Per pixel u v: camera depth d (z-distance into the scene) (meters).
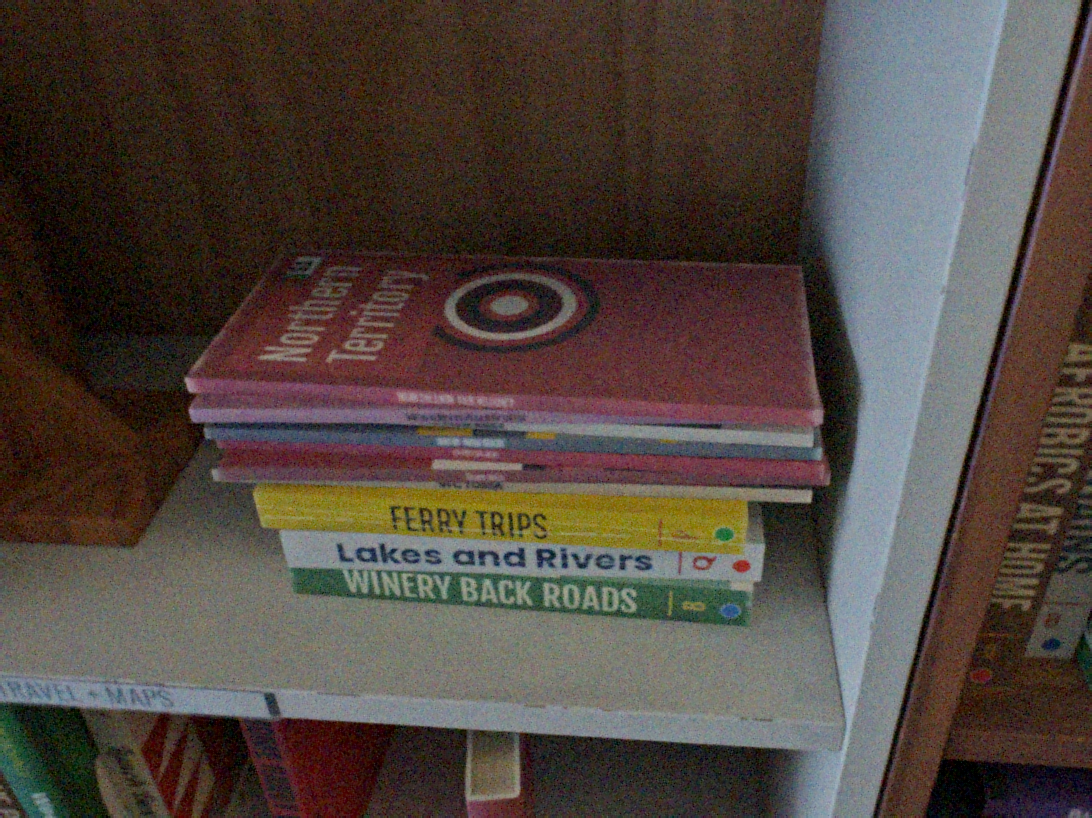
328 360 0.404
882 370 0.344
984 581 0.335
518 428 0.395
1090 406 0.318
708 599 0.423
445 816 0.671
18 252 0.497
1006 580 0.365
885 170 0.349
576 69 0.523
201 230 0.601
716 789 0.680
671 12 0.502
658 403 0.373
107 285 0.631
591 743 0.713
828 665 0.412
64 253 0.620
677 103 0.528
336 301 0.443
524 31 0.514
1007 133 0.248
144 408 0.549
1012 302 0.277
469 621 0.439
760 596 0.444
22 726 0.475
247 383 0.395
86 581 0.468
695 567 0.419
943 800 0.460
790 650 0.419
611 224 0.572
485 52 0.522
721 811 0.666
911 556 0.332
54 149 0.580
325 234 0.594
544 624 0.436
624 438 0.390
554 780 0.690
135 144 0.573
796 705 0.396
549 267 0.462
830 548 0.435
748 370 0.387
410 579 0.440
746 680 0.407
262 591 0.458
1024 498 0.342
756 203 0.556
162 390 0.563
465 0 0.508
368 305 0.439
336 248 0.599
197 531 0.493
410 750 0.714
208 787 0.614
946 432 0.302
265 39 0.530
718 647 0.422
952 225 0.266
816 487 0.478
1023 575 0.362
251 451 0.416
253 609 0.449
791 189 0.549
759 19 0.499
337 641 0.432
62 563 0.478
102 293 0.635
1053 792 0.445
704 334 0.410
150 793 0.552
